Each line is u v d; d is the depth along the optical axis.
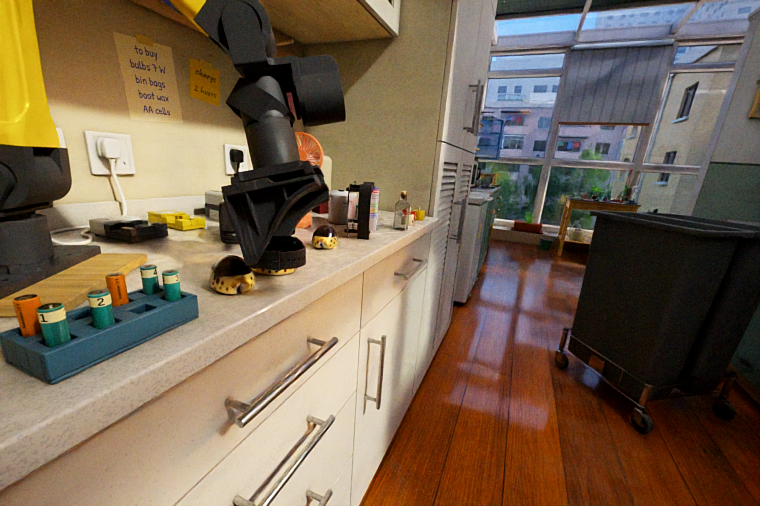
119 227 0.624
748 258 1.283
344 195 0.873
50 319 0.234
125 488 0.285
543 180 4.906
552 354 1.966
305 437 0.572
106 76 0.670
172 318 0.315
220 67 0.900
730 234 1.181
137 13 0.700
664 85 4.122
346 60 1.140
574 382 1.712
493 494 1.089
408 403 1.324
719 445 1.362
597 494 1.114
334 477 0.729
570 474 1.182
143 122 0.748
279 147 0.368
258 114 0.362
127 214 0.740
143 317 0.288
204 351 0.307
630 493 1.126
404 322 1.045
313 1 0.854
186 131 0.844
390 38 1.064
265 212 0.357
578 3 3.643
